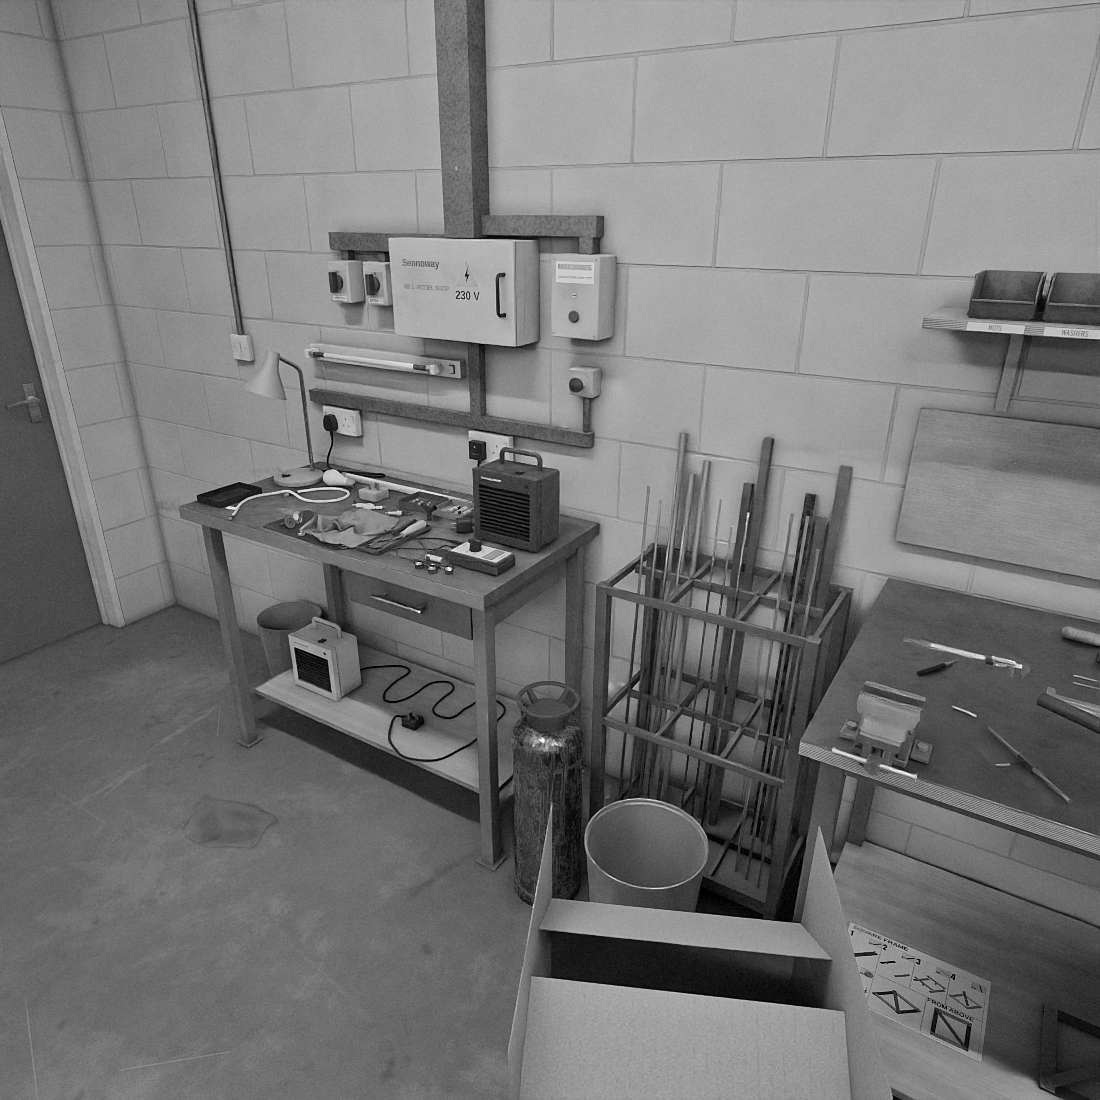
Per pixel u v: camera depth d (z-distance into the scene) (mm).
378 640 2996
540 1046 1137
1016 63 1439
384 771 2604
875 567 1891
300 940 1998
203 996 1855
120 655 3278
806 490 1917
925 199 1585
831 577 1925
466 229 2089
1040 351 1569
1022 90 1447
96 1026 1785
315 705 2606
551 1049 1134
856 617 1959
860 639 1605
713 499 2056
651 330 1989
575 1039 1138
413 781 2558
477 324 2115
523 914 2075
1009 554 1706
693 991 1536
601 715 2065
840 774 1327
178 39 2502
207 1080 1675
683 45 1726
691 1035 1131
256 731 2743
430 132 2133
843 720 1348
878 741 1179
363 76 2185
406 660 2948
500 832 2349
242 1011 1820
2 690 3036
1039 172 1475
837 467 1858
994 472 1668
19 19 2696
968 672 1490
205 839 2319
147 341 3131
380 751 2700
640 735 2017
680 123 1784
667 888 1700
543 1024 1150
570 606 2333
